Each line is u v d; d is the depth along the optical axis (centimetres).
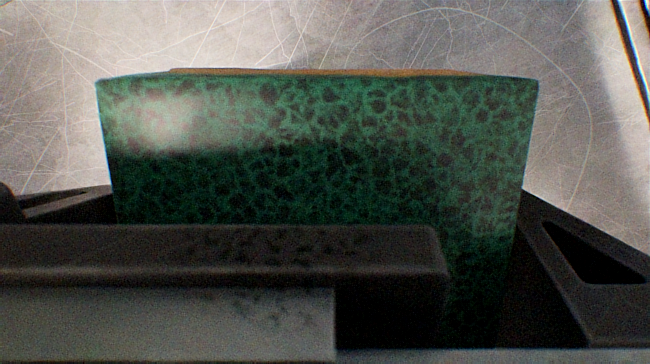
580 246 8.0
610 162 22.5
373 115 7.0
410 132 7.1
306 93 6.8
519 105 7.1
